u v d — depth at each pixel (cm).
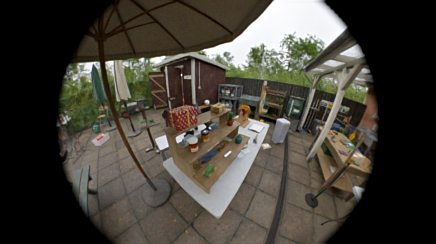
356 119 184.1
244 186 135.2
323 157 146.6
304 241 52.2
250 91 427.9
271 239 68.7
